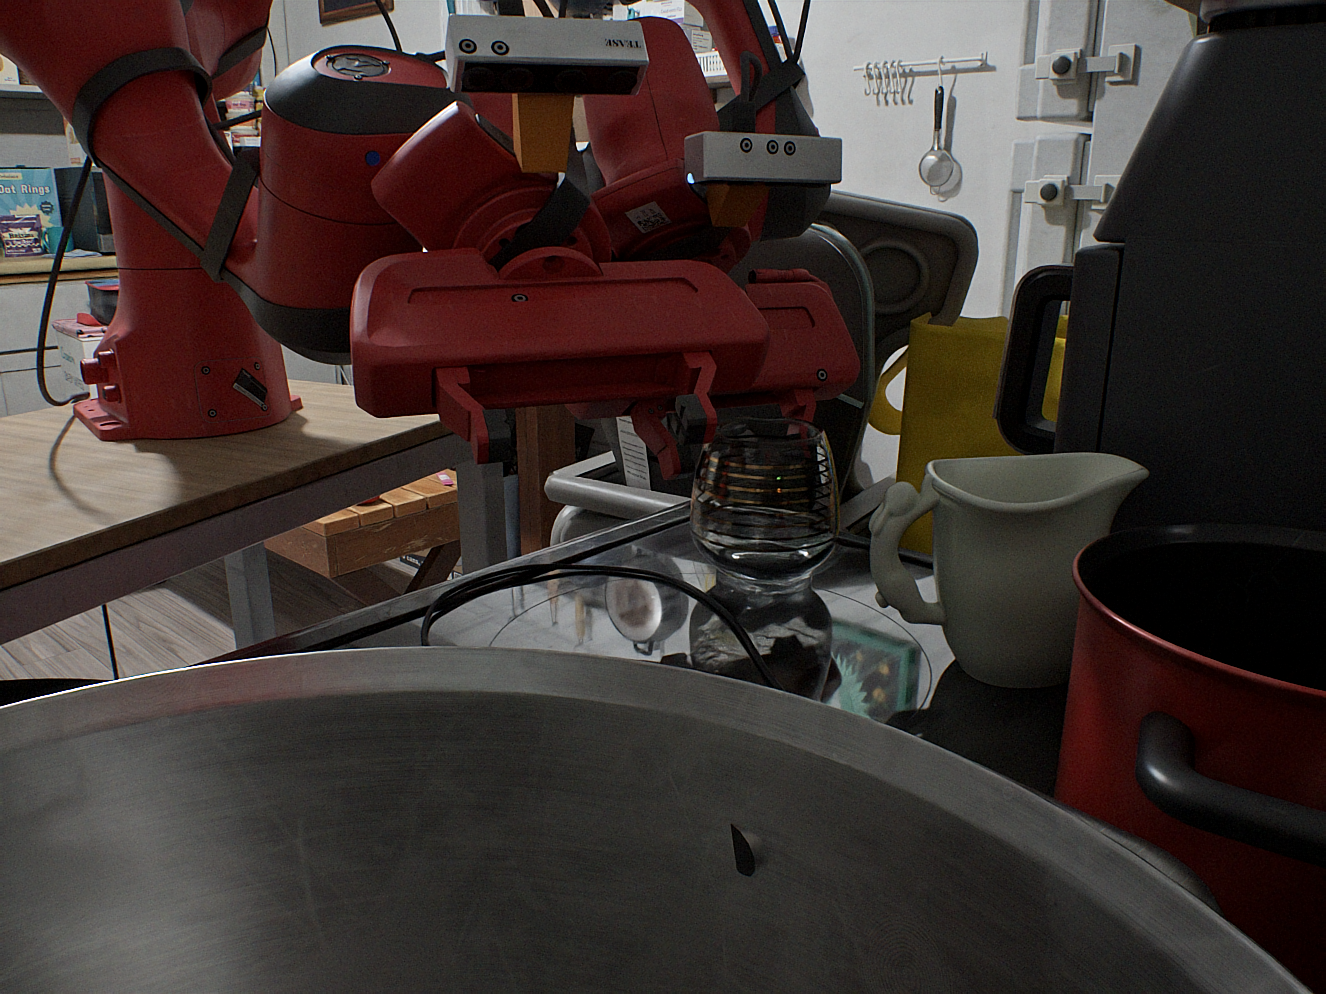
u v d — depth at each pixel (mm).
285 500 768
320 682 179
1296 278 464
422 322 462
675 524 721
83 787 167
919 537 1118
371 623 551
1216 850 300
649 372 498
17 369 3319
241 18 843
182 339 847
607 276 512
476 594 597
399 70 548
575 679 179
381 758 184
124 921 176
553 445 2797
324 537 2112
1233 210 475
